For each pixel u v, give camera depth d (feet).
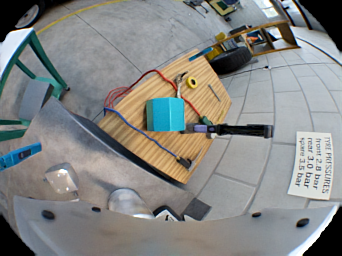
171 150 1.507
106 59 3.037
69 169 0.542
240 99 2.344
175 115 1.033
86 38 2.396
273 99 1.593
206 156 1.888
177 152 1.566
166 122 1.013
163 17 4.088
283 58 1.951
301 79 1.130
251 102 2.013
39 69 1.630
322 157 0.395
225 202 1.072
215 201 1.169
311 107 0.795
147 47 3.839
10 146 1.070
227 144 1.770
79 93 2.711
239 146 1.567
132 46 3.483
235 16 8.555
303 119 0.884
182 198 1.236
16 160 0.172
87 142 0.691
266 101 1.706
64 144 0.587
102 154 0.755
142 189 0.941
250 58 2.970
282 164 0.870
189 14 5.290
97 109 3.096
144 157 1.296
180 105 1.061
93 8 1.927
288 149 0.909
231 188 1.172
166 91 1.426
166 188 1.092
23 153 0.246
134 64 3.637
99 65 2.941
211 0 7.471
